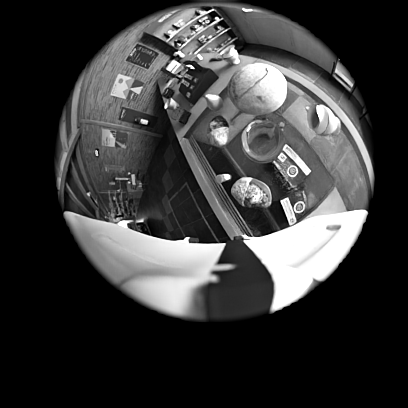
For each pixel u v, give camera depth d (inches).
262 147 11.81
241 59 13.66
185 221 75.88
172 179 88.96
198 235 66.30
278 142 10.50
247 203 11.09
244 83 9.27
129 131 76.52
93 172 65.69
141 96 58.92
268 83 7.87
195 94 18.06
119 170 100.74
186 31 26.08
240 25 24.56
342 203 3.93
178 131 23.01
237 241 1.99
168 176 93.87
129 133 78.13
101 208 107.81
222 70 16.48
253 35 31.92
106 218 111.59
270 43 31.65
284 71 9.01
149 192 131.66
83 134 32.54
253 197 10.61
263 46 39.04
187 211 74.46
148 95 62.53
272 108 9.98
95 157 59.32
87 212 35.69
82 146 36.73
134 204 176.64
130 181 119.75
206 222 62.34
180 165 82.20
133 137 85.10
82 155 40.69
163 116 90.18
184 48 41.03
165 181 97.57
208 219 61.55
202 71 15.39
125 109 56.75
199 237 65.59
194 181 70.99
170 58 44.66
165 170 98.40
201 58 21.65
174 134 92.55
